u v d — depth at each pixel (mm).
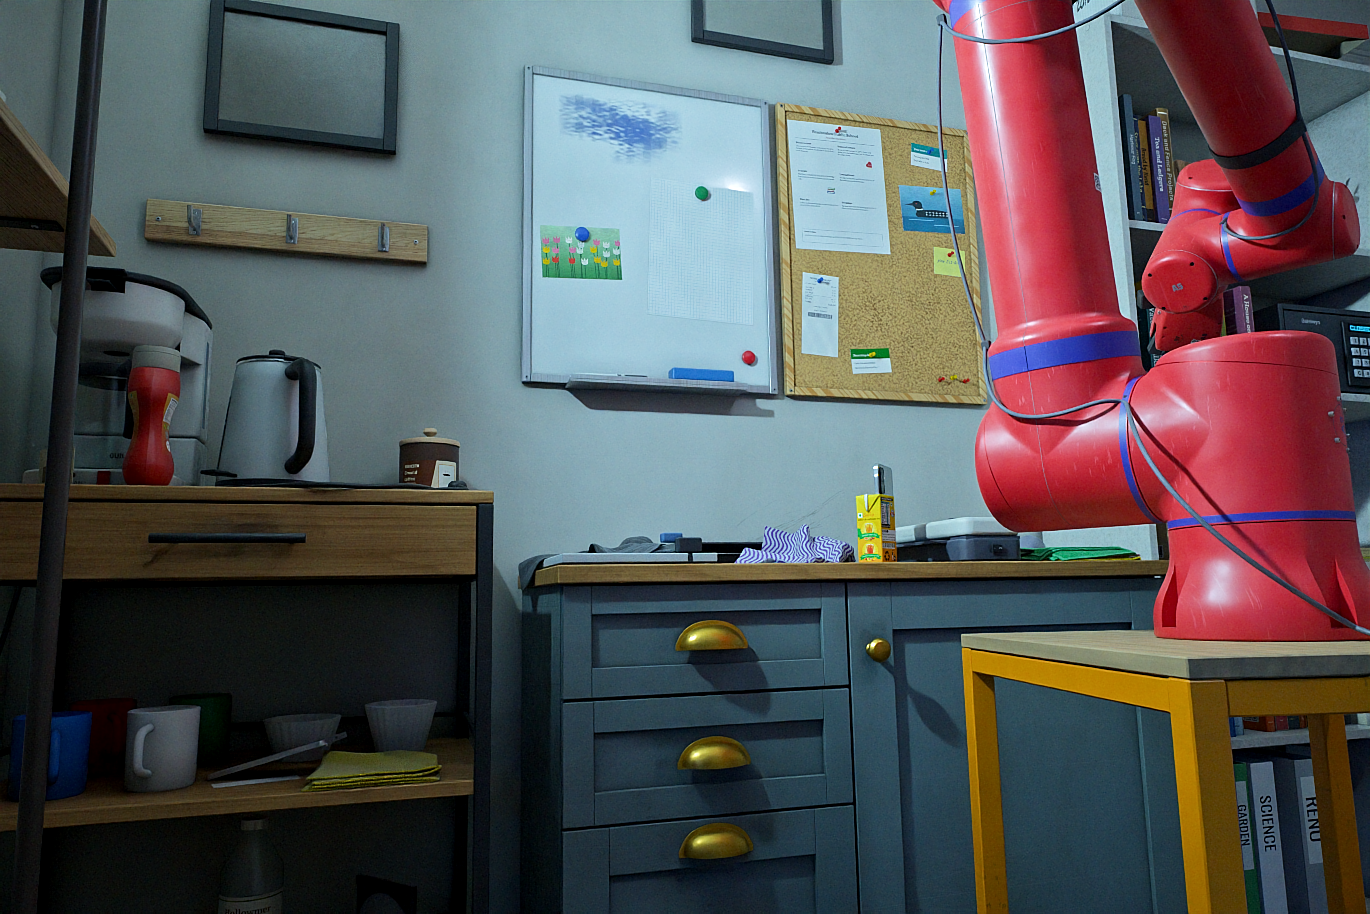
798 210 1937
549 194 1781
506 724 1631
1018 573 1442
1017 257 1024
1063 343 989
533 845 1440
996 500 1058
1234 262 1298
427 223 1716
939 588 1409
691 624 1295
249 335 1597
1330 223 1208
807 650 1341
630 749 1246
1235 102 1105
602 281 1788
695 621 1297
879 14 2084
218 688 1507
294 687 1540
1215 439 881
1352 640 808
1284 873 1756
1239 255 1289
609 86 1850
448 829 1579
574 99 1824
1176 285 1329
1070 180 1005
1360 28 2109
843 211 1968
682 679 1272
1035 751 1427
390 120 1700
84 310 1235
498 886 1590
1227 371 879
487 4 1812
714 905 1249
